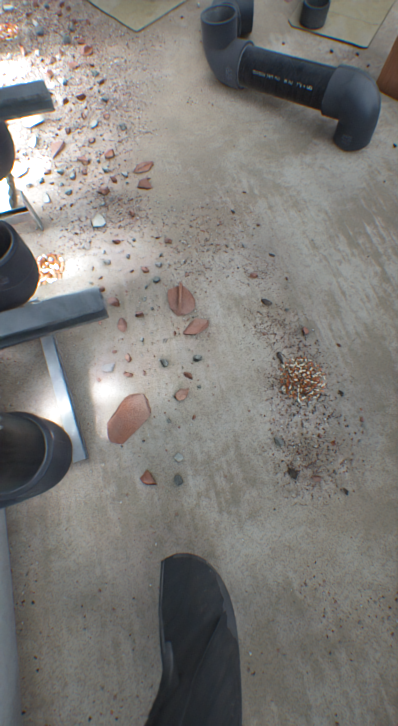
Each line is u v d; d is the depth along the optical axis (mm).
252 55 1109
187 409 820
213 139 1150
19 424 434
